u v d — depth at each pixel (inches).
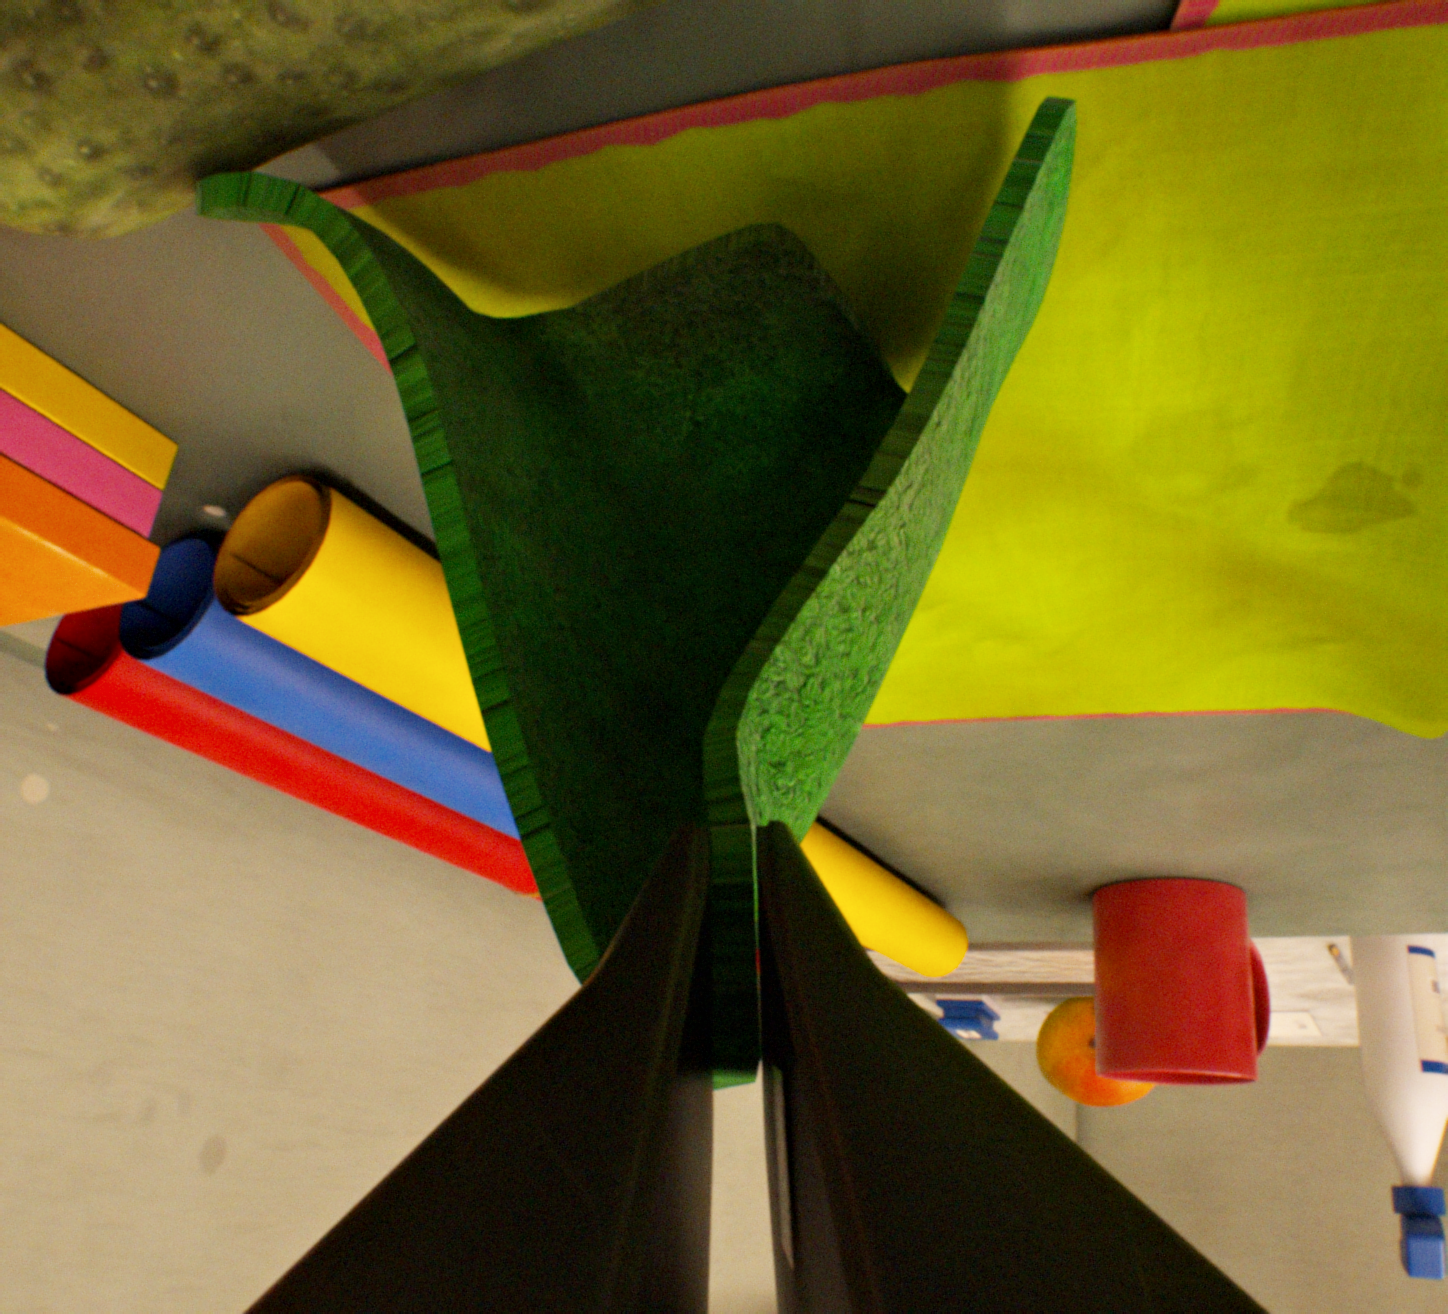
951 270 7.84
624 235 7.82
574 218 7.71
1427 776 16.36
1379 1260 78.13
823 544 4.91
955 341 5.23
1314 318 7.88
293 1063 21.64
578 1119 2.40
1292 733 15.27
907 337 8.50
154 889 19.33
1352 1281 78.35
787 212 7.50
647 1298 2.09
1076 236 7.42
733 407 8.58
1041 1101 79.77
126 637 12.20
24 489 9.29
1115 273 7.64
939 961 25.39
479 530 4.83
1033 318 7.20
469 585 4.71
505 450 5.40
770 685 4.70
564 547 5.71
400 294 4.98
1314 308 7.79
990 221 5.53
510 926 28.16
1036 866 22.72
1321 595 10.85
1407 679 11.79
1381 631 11.19
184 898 19.86
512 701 4.61
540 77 6.74
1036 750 16.66
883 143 6.91
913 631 13.20
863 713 5.37
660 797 5.36
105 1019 18.23
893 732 16.46
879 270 7.91
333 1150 22.29
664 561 6.98
